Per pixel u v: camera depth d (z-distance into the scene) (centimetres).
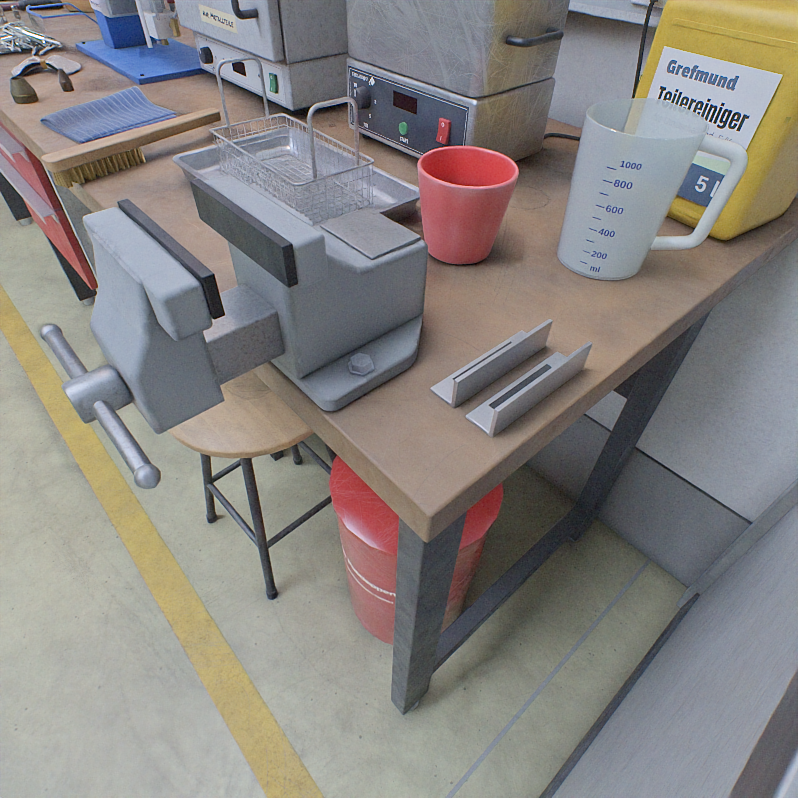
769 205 62.2
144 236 32.8
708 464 105.8
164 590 123.8
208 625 118.2
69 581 125.1
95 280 143.9
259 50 84.7
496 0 58.1
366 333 45.1
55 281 213.6
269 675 111.2
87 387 34.3
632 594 125.0
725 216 60.8
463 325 51.1
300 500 141.9
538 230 64.8
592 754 84.7
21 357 180.7
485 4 58.1
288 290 36.7
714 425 100.7
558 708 107.8
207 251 60.0
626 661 114.4
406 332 47.6
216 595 123.2
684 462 110.0
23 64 105.4
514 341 44.6
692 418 103.6
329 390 42.2
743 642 51.4
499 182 57.5
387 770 100.0
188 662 112.8
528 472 149.8
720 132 57.6
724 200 50.1
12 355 181.4
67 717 105.3
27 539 132.6
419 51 67.4
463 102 66.0
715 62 55.5
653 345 51.3
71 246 135.2
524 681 111.2
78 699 107.6
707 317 86.1
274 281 37.1
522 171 77.4
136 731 103.8
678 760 42.2
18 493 142.1
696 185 61.9
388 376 44.9
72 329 192.0
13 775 98.7
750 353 89.3
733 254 61.4
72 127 84.9
